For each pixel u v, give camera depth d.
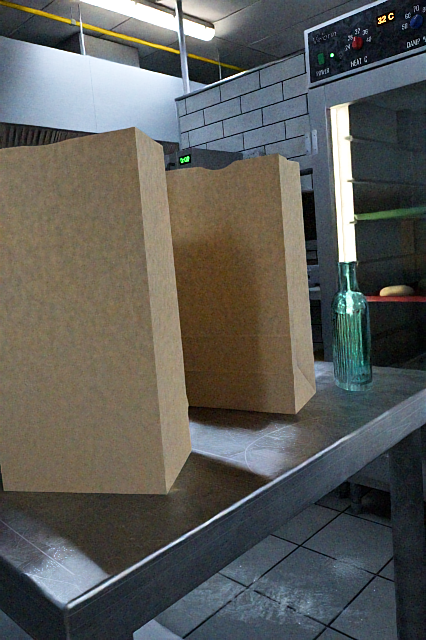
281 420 0.592
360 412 0.596
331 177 1.915
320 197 1.943
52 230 0.433
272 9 4.118
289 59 2.846
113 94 3.891
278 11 4.163
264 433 0.555
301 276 0.652
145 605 0.344
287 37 4.701
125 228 0.414
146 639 1.229
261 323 0.610
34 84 3.447
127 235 0.414
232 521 0.404
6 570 0.353
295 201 0.635
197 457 0.506
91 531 0.384
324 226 1.950
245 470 0.467
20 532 0.392
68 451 0.448
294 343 0.633
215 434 0.565
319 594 1.671
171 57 4.935
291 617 1.578
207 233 0.626
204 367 0.656
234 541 0.407
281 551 1.924
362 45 1.749
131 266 0.416
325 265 1.972
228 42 4.680
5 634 1.288
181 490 0.438
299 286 0.647
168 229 0.489
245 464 0.480
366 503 2.219
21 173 0.434
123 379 0.430
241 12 4.123
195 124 3.381
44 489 0.458
